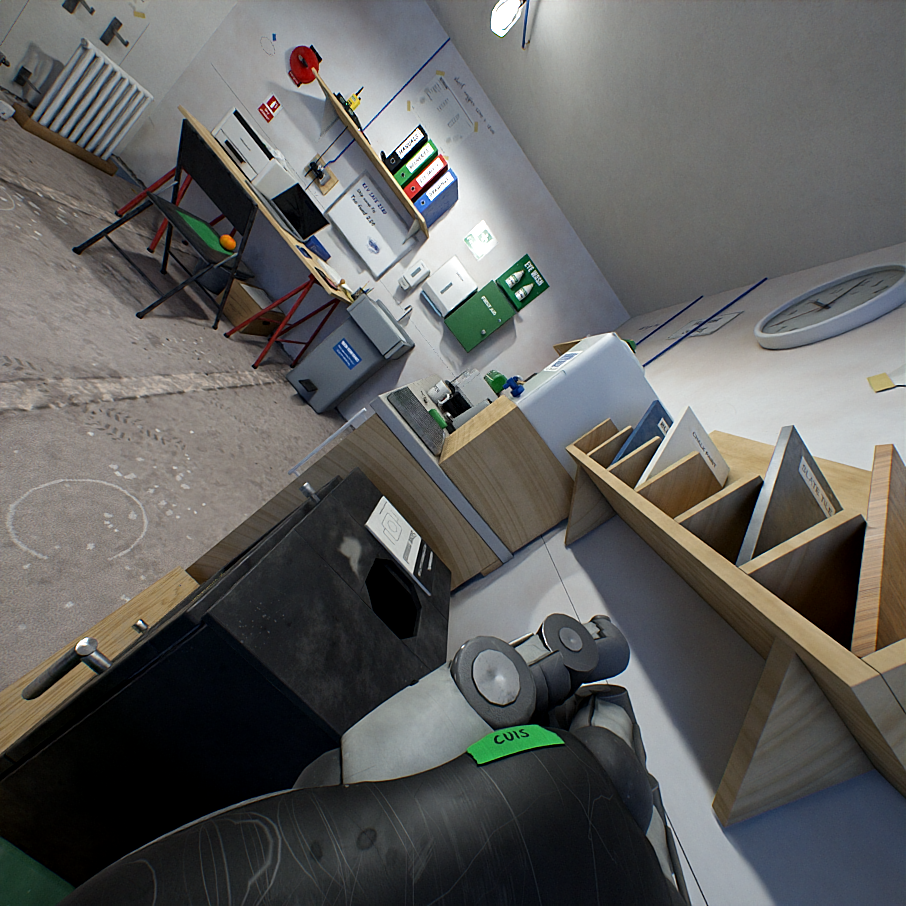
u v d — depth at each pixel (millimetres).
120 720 391
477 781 59
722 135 1172
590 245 2341
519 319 2560
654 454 609
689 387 1083
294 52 2182
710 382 1024
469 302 2408
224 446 1531
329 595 471
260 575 402
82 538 900
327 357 2373
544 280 2476
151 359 1500
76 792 428
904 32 732
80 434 1060
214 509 1284
